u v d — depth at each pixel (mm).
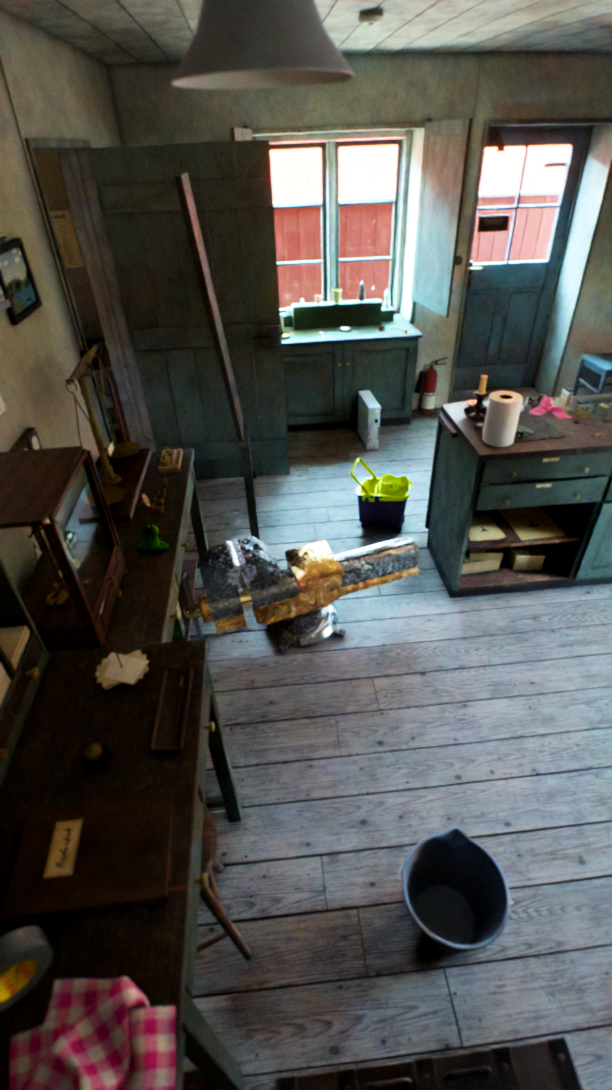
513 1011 1505
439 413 4768
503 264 4484
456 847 1661
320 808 1996
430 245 3737
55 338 2096
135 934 884
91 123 2820
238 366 3445
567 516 2780
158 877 926
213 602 2439
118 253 3004
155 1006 807
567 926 1664
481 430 2433
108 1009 780
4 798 1080
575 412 2502
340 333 4171
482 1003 1523
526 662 2519
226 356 2333
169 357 3384
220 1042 1162
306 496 3739
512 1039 1457
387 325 4306
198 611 2472
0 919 883
